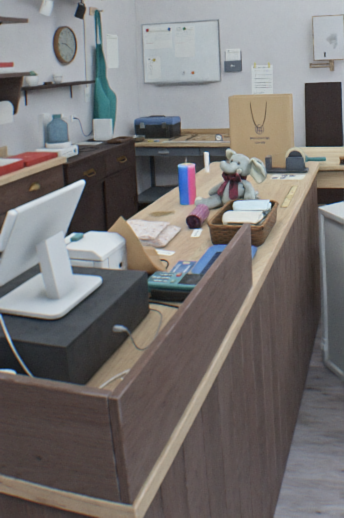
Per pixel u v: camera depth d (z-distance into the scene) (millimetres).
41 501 623
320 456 1793
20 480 631
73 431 612
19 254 962
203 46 5049
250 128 2675
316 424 1977
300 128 4904
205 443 909
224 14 5019
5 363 843
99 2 4491
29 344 833
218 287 1010
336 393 2175
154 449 680
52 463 620
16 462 631
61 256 1008
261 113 2663
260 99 2664
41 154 3061
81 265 1230
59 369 823
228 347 1035
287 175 2472
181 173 2031
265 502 1339
